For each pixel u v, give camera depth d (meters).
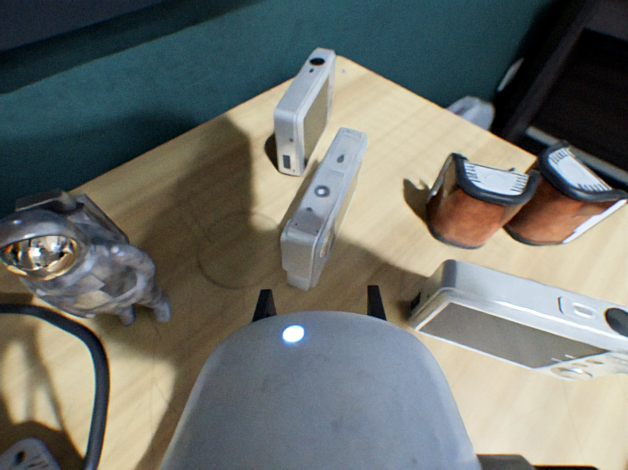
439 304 0.136
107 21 0.214
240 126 0.282
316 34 0.351
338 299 0.188
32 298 0.189
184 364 0.167
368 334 0.077
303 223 0.146
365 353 0.071
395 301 0.187
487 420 0.152
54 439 0.148
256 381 0.067
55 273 0.108
